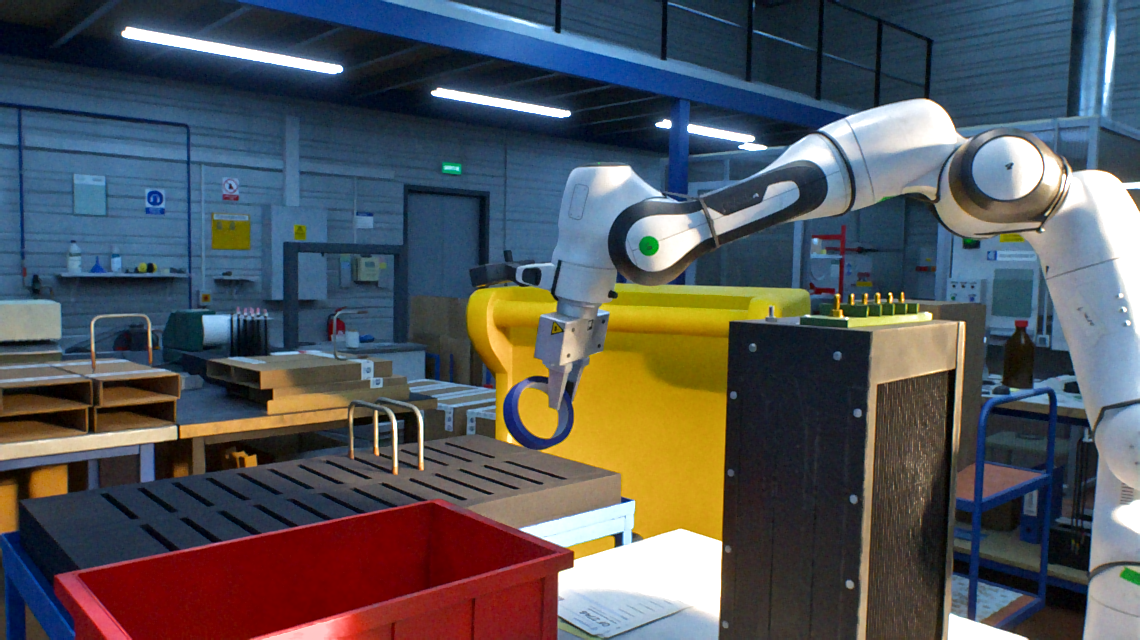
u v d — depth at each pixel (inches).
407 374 230.69
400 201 324.40
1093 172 37.60
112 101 256.70
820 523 31.84
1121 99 347.20
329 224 305.79
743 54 457.48
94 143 253.19
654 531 89.63
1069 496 205.41
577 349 44.63
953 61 396.10
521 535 43.74
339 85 301.92
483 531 45.87
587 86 284.43
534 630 40.48
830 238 343.93
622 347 89.35
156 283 268.35
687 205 38.90
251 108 284.83
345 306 307.68
